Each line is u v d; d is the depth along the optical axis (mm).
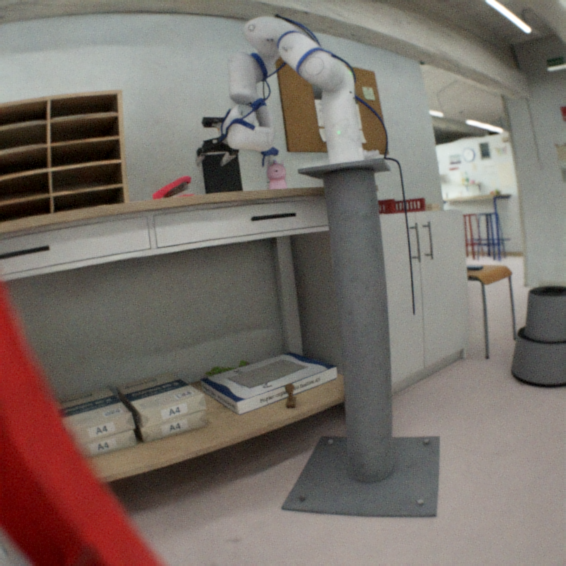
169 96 1564
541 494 849
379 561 794
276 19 1049
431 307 1814
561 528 682
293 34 965
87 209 871
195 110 1630
